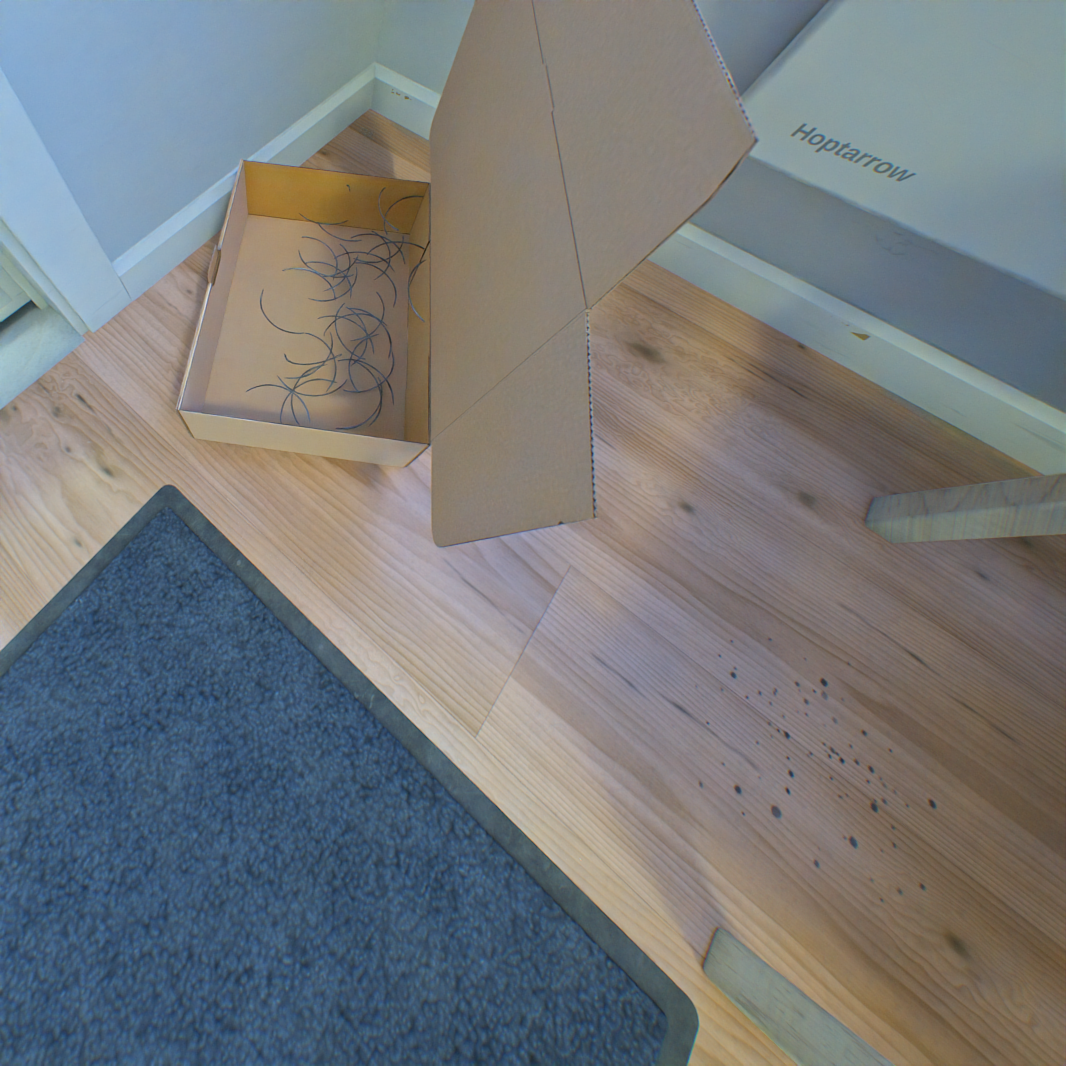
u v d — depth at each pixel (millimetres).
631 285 644
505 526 274
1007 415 515
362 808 393
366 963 353
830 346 585
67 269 507
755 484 523
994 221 388
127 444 541
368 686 435
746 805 400
